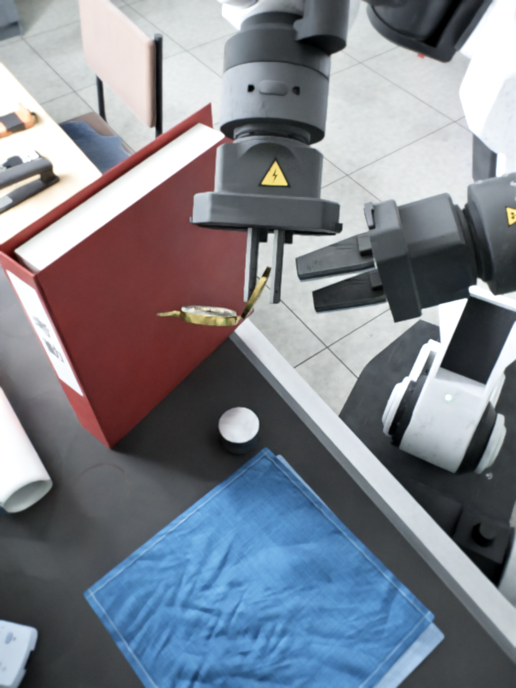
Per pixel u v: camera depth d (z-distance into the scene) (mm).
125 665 613
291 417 780
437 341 1513
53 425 779
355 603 642
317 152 477
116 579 660
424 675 603
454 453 1026
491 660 610
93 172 1228
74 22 3163
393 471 1438
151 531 694
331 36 444
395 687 596
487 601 661
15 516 707
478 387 1022
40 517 706
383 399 1572
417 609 637
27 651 603
